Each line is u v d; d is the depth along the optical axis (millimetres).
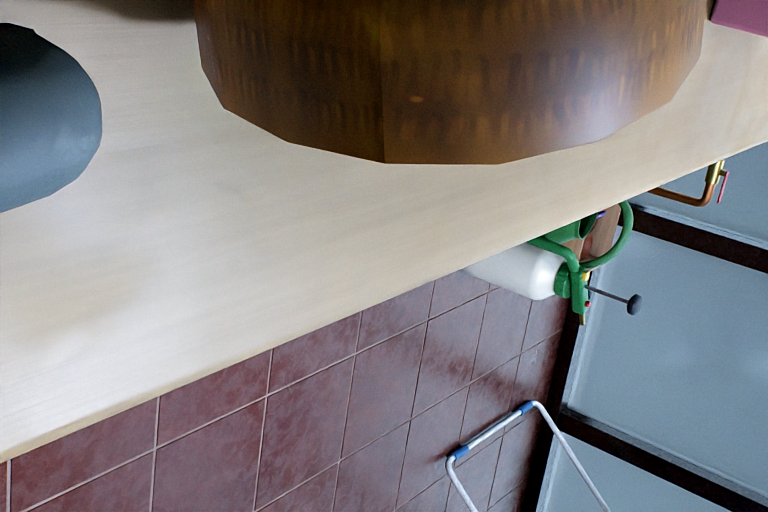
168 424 1567
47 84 76
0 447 119
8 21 101
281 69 94
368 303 176
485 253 207
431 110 90
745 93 315
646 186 272
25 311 115
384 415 2138
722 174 2412
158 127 122
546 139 93
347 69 90
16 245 111
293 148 144
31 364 119
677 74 101
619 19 90
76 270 119
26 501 1380
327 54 91
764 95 332
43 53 77
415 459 2337
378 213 168
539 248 2066
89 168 115
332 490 2065
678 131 277
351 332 1915
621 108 95
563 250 2010
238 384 1679
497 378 2568
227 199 136
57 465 1404
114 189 120
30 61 76
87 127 79
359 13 87
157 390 138
